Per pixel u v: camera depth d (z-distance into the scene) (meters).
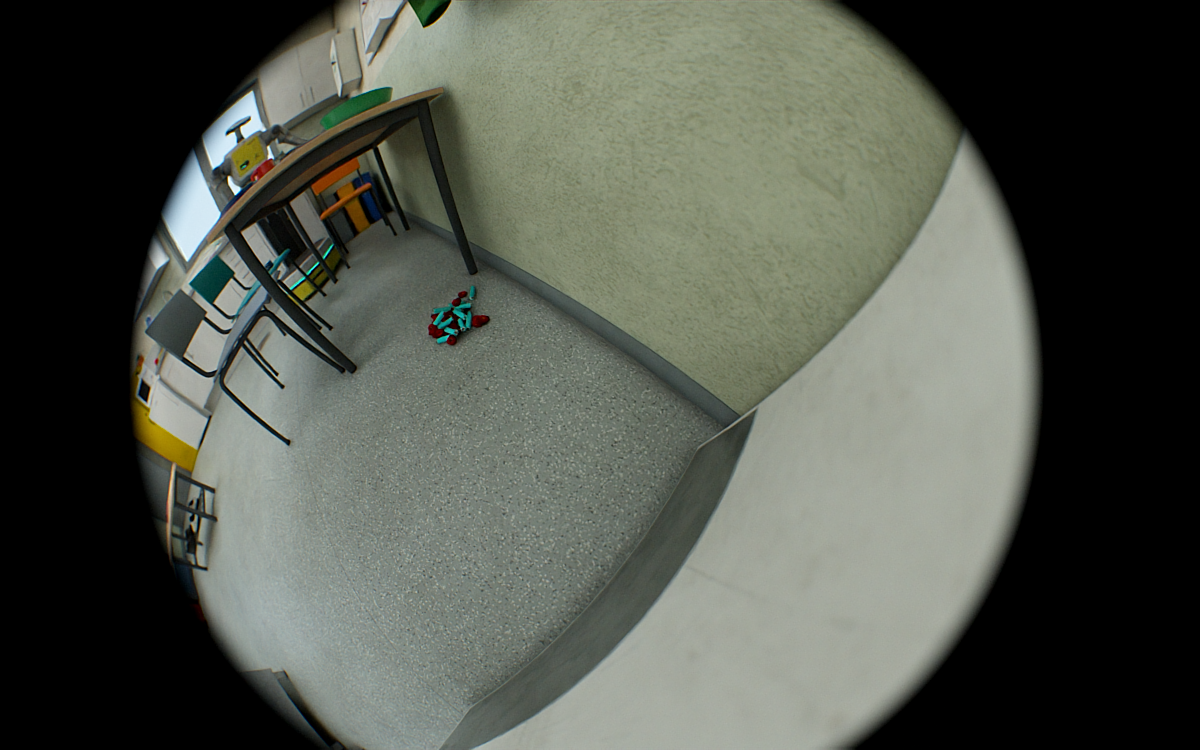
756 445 0.266
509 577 0.419
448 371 0.681
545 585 0.414
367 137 0.437
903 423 0.062
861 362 0.125
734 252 0.301
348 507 0.451
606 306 0.626
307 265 0.855
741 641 0.077
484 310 0.803
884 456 0.069
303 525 0.380
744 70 0.090
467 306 0.781
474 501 0.504
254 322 0.284
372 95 0.197
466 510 0.492
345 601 0.296
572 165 0.366
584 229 0.481
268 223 0.497
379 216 1.536
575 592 0.408
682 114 0.189
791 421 0.210
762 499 0.182
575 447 0.576
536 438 0.586
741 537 0.171
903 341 0.076
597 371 0.679
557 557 0.449
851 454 0.100
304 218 0.840
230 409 0.534
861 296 0.183
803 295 0.258
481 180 0.562
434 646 0.295
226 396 0.581
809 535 0.098
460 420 0.605
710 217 0.289
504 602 0.387
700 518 0.282
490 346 0.724
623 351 0.710
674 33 0.084
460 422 0.602
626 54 0.140
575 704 0.109
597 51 0.149
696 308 0.431
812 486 0.125
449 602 0.370
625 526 0.484
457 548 0.444
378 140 0.586
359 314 0.844
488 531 0.471
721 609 0.118
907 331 0.073
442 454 0.557
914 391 0.059
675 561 0.251
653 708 0.064
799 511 0.123
